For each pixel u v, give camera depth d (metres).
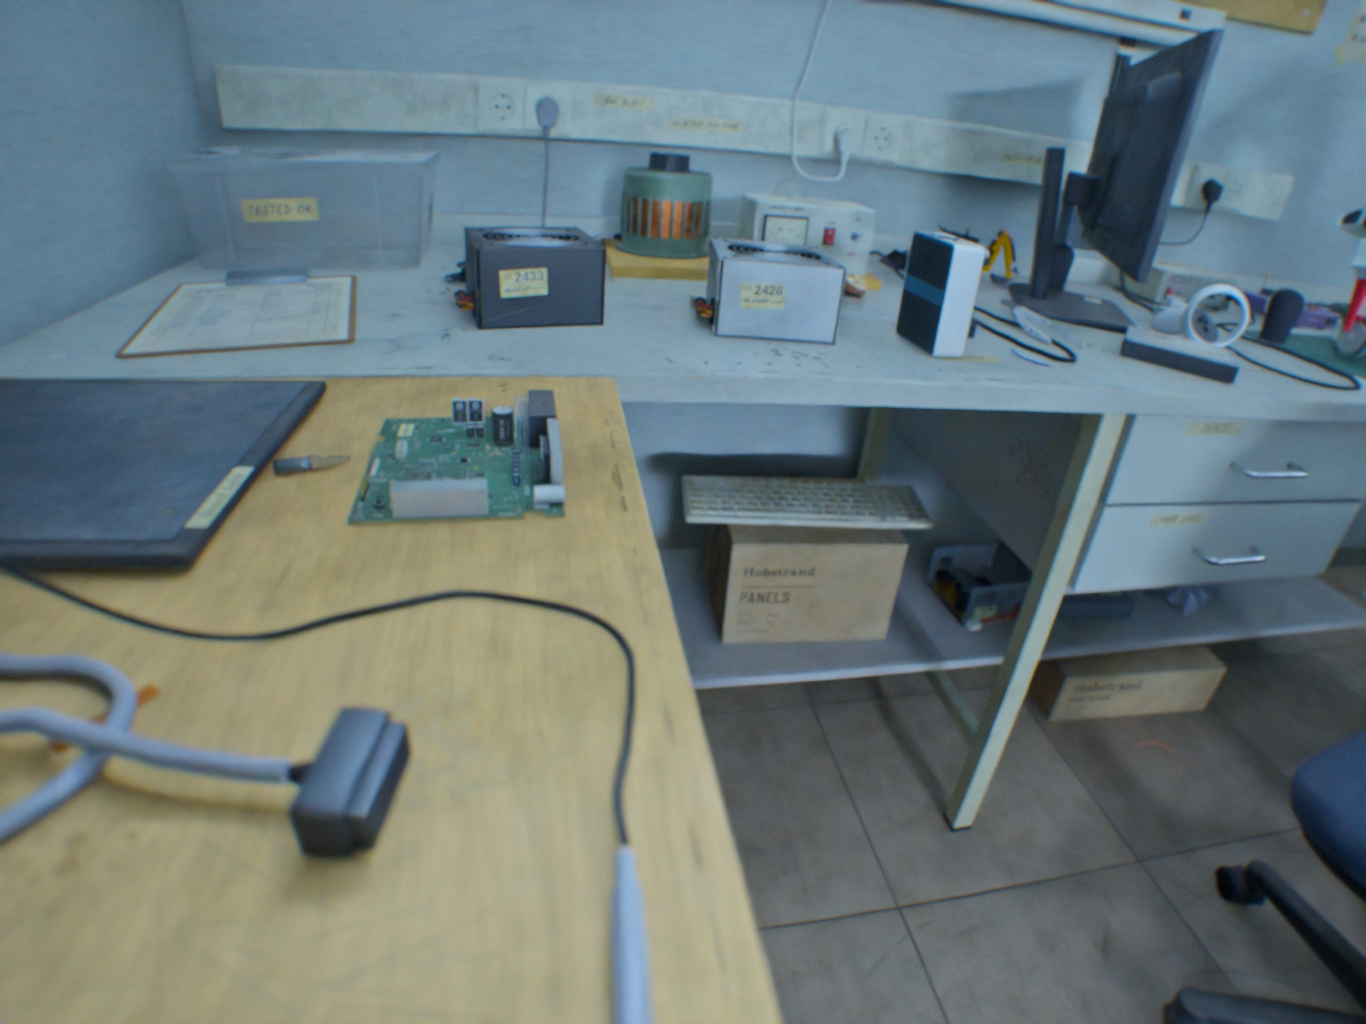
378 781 0.250
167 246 1.005
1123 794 1.309
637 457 1.543
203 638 0.309
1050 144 1.348
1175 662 1.476
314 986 0.206
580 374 0.698
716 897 0.248
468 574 0.402
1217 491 0.963
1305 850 1.212
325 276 0.969
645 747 0.306
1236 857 1.193
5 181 0.690
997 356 0.890
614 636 0.368
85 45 0.811
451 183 1.227
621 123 1.205
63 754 0.267
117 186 0.876
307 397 0.562
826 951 1.017
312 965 0.211
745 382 0.732
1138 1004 0.964
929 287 0.843
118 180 0.878
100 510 0.392
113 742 0.255
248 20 1.053
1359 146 1.497
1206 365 0.910
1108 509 0.938
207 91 1.085
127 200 0.899
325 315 0.800
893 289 1.186
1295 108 1.429
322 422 0.559
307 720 0.298
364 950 0.218
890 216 1.396
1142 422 0.881
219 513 0.407
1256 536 1.022
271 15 1.056
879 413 1.504
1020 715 1.485
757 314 0.833
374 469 0.490
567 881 0.248
